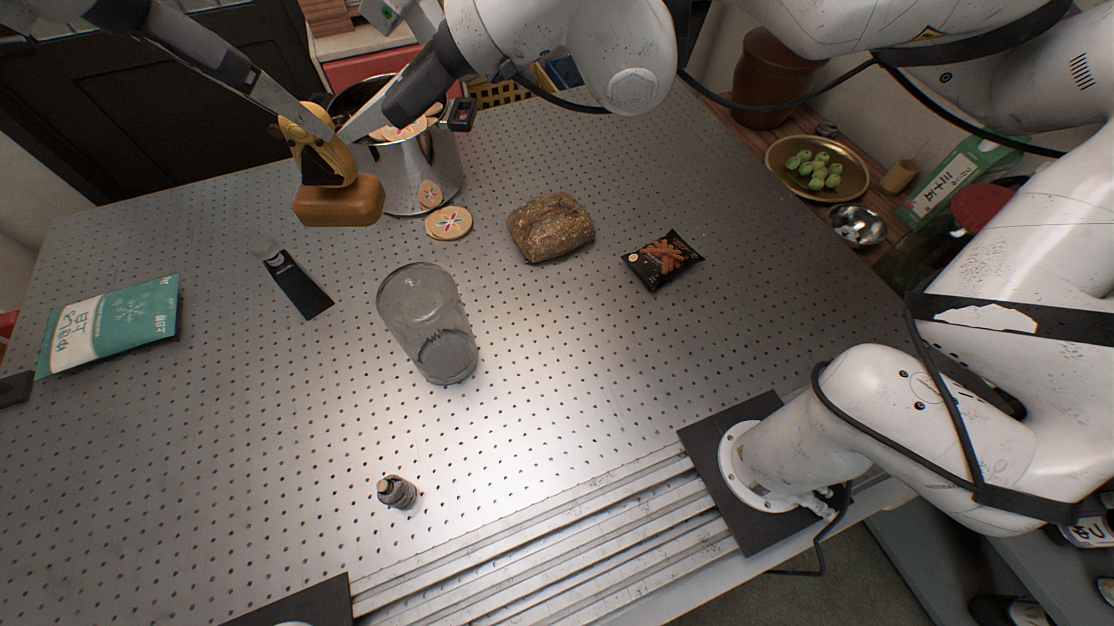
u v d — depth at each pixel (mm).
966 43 320
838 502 568
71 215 962
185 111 1390
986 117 363
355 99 889
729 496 575
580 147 1053
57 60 1167
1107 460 275
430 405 701
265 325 791
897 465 341
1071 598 828
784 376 716
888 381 337
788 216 914
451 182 920
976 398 328
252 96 346
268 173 1029
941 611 1107
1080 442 287
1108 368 272
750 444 535
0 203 1327
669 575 533
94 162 1402
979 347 313
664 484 628
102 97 1280
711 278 830
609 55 302
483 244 888
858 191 1202
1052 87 300
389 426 683
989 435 309
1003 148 921
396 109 332
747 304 795
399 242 896
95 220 951
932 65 355
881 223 1089
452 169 905
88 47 1170
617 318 784
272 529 605
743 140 1373
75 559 588
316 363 747
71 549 595
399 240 899
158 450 669
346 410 699
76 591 568
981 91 357
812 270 835
